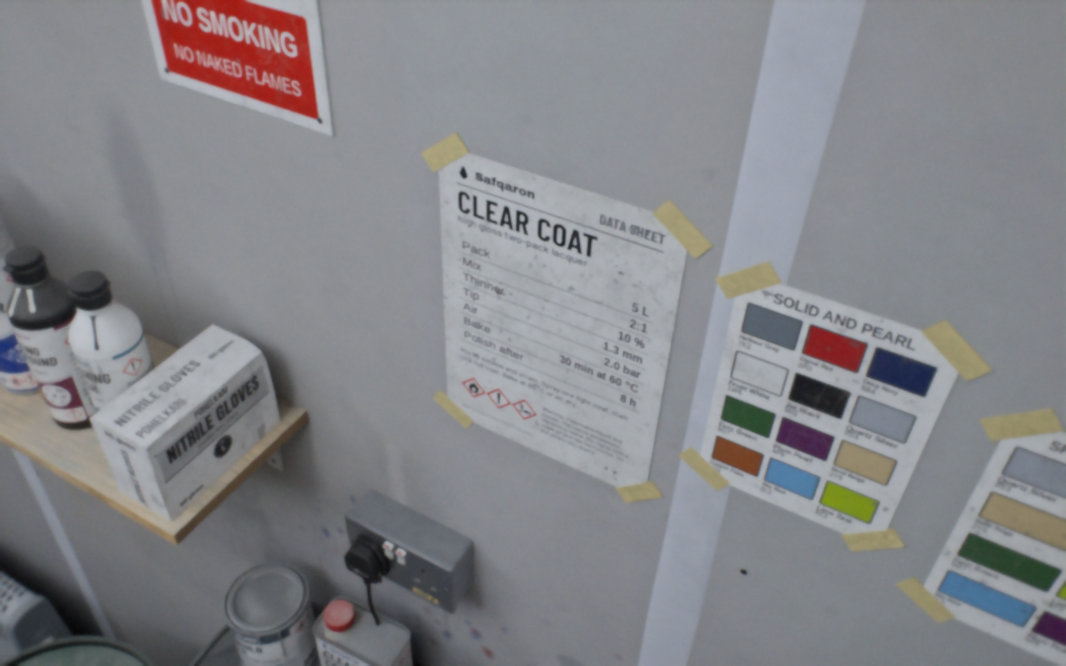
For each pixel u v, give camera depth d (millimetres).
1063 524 601
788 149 554
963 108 490
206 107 817
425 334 837
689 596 852
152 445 833
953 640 711
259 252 900
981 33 465
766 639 830
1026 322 538
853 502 683
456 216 730
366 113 719
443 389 870
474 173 694
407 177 736
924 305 566
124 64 843
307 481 1118
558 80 611
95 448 967
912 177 525
